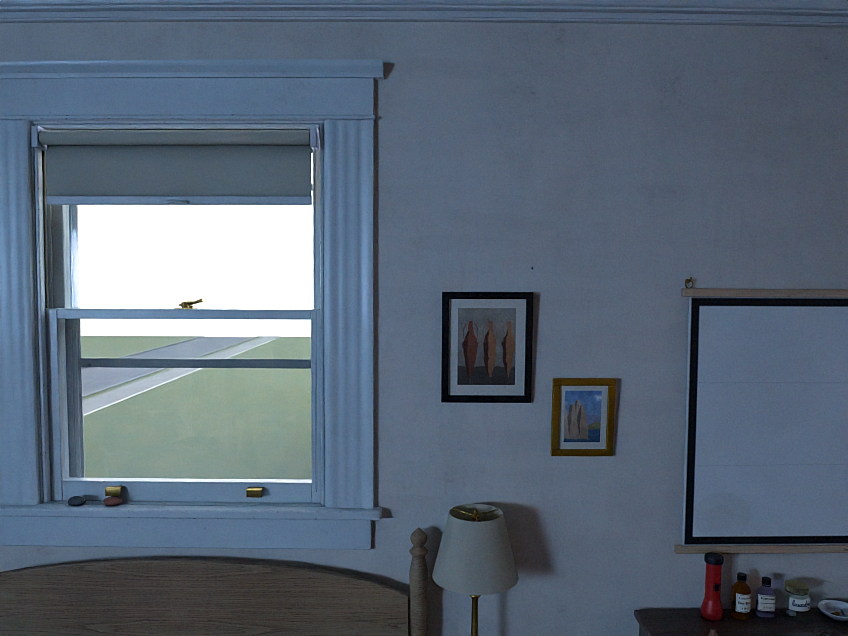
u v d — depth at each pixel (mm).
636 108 1944
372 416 1971
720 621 1924
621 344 1982
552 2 1898
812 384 1973
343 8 1904
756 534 1997
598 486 2004
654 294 1974
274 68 1902
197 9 1907
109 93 1919
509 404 1990
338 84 1919
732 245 1966
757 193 1958
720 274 1971
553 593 2022
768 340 1966
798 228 1964
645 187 1957
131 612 1951
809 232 1965
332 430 1974
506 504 2007
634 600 2024
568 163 1953
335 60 1891
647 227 1963
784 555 2017
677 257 1968
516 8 1902
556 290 1972
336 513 1962
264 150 1959
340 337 1963
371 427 1973
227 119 1928
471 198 1957
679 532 2013
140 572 1944
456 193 1957
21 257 1945
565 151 1951
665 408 1992
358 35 1931
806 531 1997
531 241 1965
